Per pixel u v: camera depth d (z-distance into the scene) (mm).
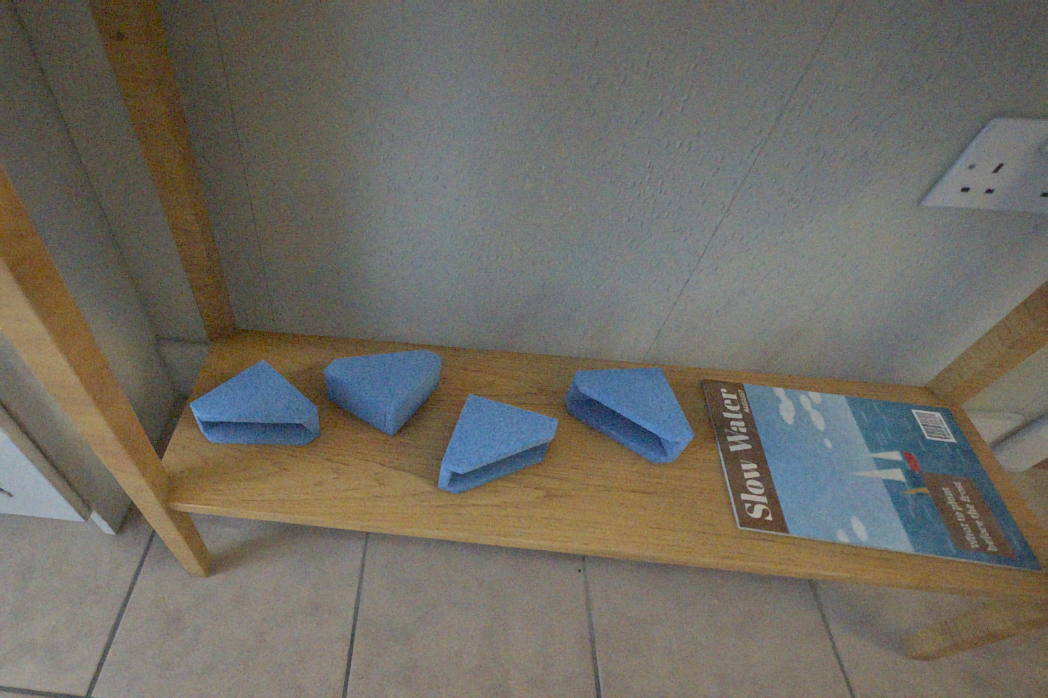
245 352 714
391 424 613
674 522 569
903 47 457
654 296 681
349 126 560
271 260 705
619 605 719
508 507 578
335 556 759
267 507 577
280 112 557
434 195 609
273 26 498
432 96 529
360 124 557
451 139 559
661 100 509
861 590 732
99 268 675
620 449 624
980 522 564
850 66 472
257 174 613
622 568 750
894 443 625
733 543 555
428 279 700
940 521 565
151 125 508
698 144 536
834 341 704
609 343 750
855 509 573
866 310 662
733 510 577
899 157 524
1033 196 530
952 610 716
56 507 676
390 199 619
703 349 739
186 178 551
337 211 638
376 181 604
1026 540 558
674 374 694
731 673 669
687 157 546
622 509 578
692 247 623
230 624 702
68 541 771
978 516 569
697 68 486
